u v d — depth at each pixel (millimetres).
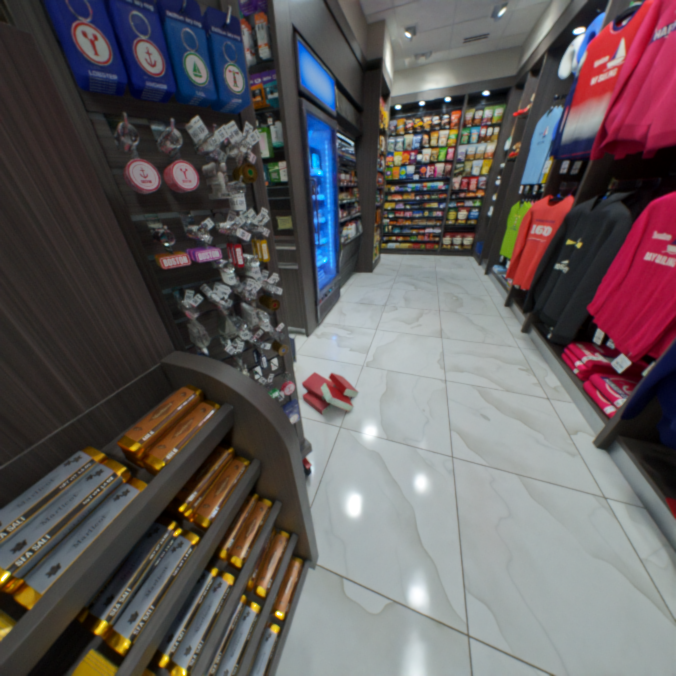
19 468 276
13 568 224
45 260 278
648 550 894
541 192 2543
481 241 4541
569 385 1562
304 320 2254
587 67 1676
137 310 378
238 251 547
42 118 262
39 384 286
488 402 1540
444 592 825
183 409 369
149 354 405
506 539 941
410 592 829
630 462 1096
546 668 687
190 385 403
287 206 1960
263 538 487
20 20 320
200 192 528
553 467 1170
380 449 1293
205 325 635
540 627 751
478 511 1026
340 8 2011
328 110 2043
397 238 5153
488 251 4030
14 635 197
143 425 334
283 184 1886
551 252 1759
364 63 2793
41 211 270
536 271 1847
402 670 695
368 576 868
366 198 3566
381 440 1340
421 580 853
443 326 2410
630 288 1173
